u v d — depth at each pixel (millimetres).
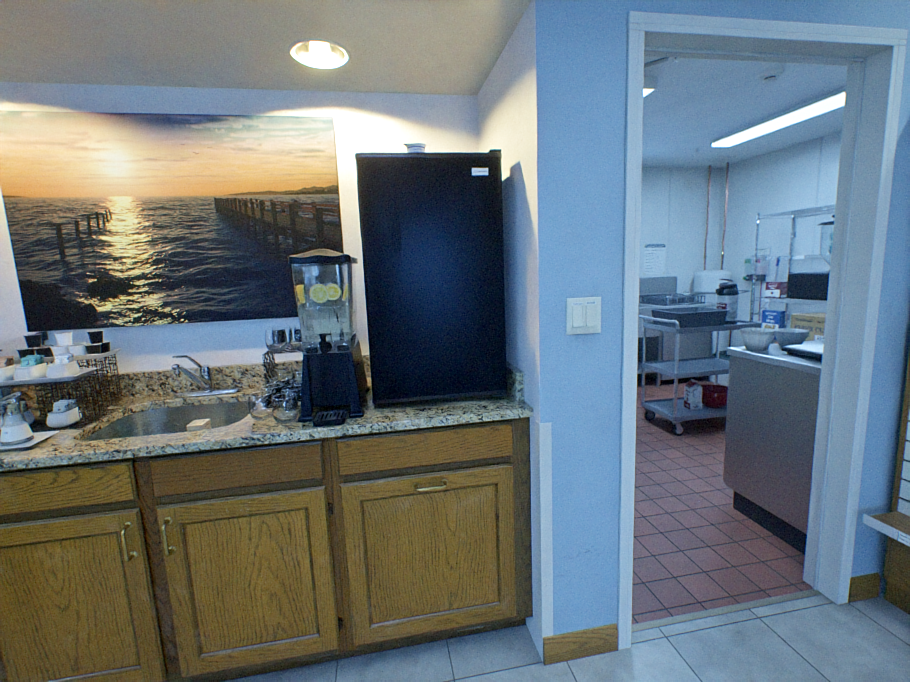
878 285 1539
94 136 1630
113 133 1640
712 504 2462
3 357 1432
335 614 1441
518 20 1332
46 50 1392
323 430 1326
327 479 1388
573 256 1334
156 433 1719
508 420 1472
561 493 1441
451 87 1799
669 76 2643
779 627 1625
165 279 1741
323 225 1818
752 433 2248
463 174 1407
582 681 1446
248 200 1755
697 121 3518
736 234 5155
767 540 2129
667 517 2355
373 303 1421
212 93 1713
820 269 4210
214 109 1722
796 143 4328
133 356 1793
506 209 1590
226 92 1721
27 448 1264
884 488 1693
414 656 1566
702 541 2142
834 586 1726
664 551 2079
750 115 3425
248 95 1736
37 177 1616
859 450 1628
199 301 1774
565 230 1318
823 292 1935
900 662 1467
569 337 1369
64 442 1301
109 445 1261
